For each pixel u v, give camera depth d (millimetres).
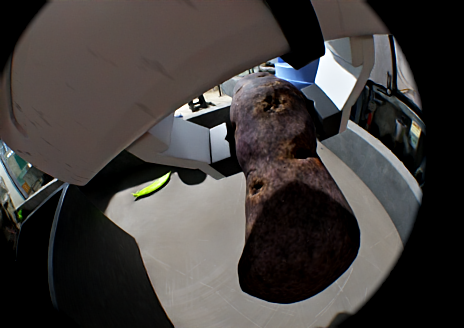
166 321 66
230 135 60
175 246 164
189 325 66
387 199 70
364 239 71
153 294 100
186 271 132
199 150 55
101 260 77
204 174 267
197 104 2967
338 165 184
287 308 61
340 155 190
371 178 113
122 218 218
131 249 143
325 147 229
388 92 188
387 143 313
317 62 388
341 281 51
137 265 126
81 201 103
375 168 104
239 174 245
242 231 163
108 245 104
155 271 134
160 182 268
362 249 63
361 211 104
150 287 108
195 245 161
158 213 216
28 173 908
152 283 119
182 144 53
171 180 275
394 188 57
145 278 117
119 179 320
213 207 205
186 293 106
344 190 145
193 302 95
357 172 148
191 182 258
